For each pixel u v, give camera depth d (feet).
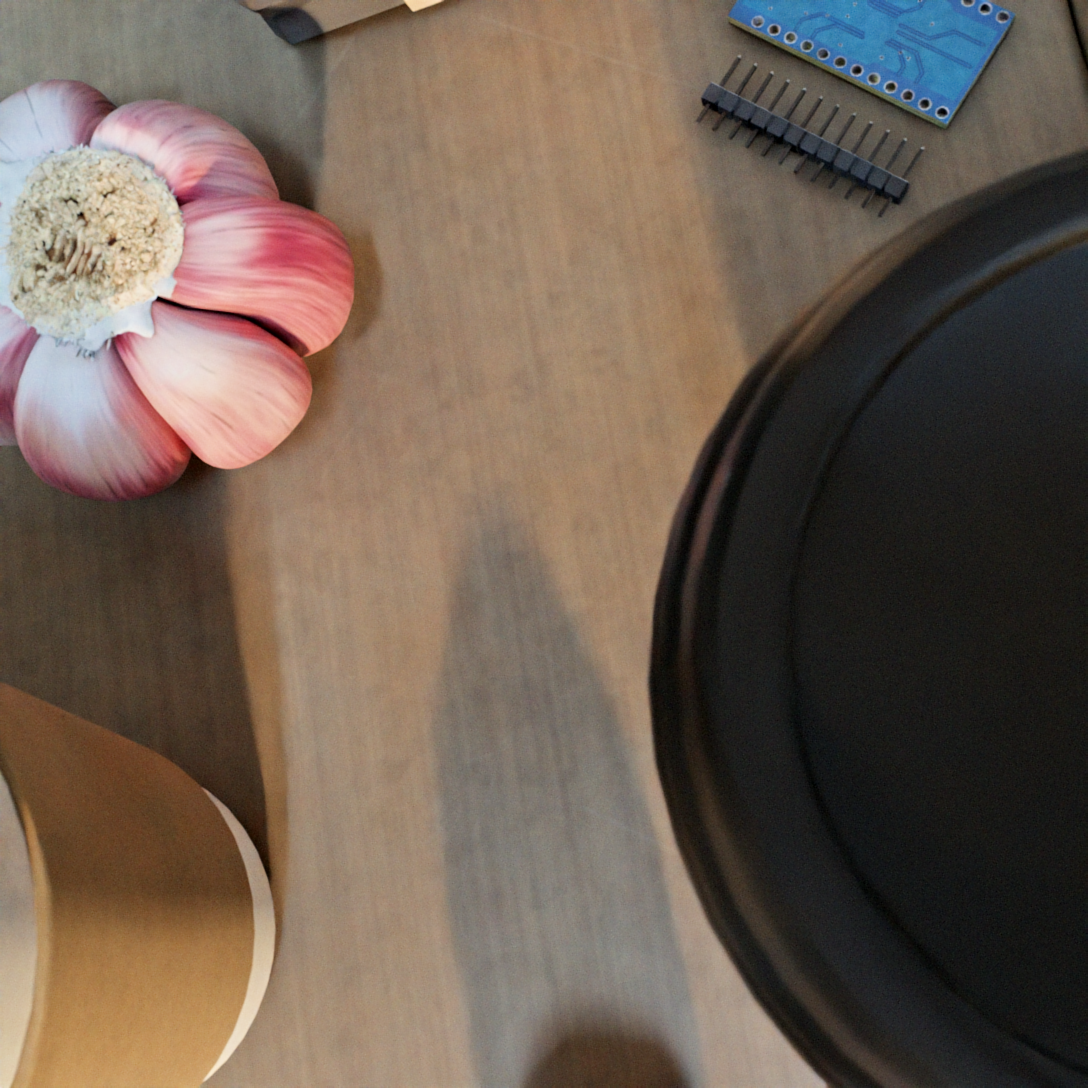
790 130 0.661
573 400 0.668
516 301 0.684
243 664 0.675
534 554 0.656
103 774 0.495
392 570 0.669
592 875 0.620
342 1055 0.627
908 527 0.279
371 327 0.698
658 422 0.657
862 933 0.259
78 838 0.444
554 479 0.662
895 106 0.664
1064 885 0.259
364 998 0.630
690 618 0.287
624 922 0.613
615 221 0.682
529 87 0.707
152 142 0.598
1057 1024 0.254
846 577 0.280
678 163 0.681
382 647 0.663
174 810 0.545
